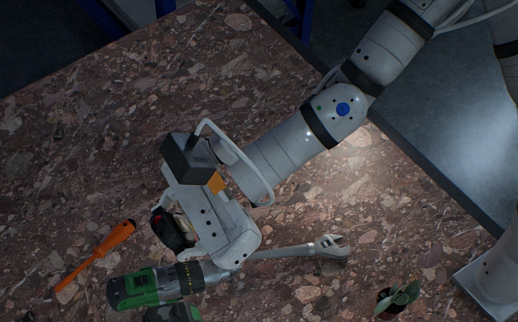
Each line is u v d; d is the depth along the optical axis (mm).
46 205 1400
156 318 1168
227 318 1261
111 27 2432
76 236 1361
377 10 2605
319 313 1255
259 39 1582
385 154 1412
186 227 995
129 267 1322
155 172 1423
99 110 1510
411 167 1393
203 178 858
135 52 1585
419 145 2302
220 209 948
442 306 1248
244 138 1451
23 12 2708
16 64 2579
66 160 1451
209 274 1063
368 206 1356
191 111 1494
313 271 1296
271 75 1529
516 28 887
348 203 1362
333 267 1297
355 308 1256
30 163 1452
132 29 2389
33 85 1555
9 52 2610
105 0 2455
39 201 1406
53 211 1392
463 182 2224
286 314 1258
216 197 957
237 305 1272
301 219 1351
